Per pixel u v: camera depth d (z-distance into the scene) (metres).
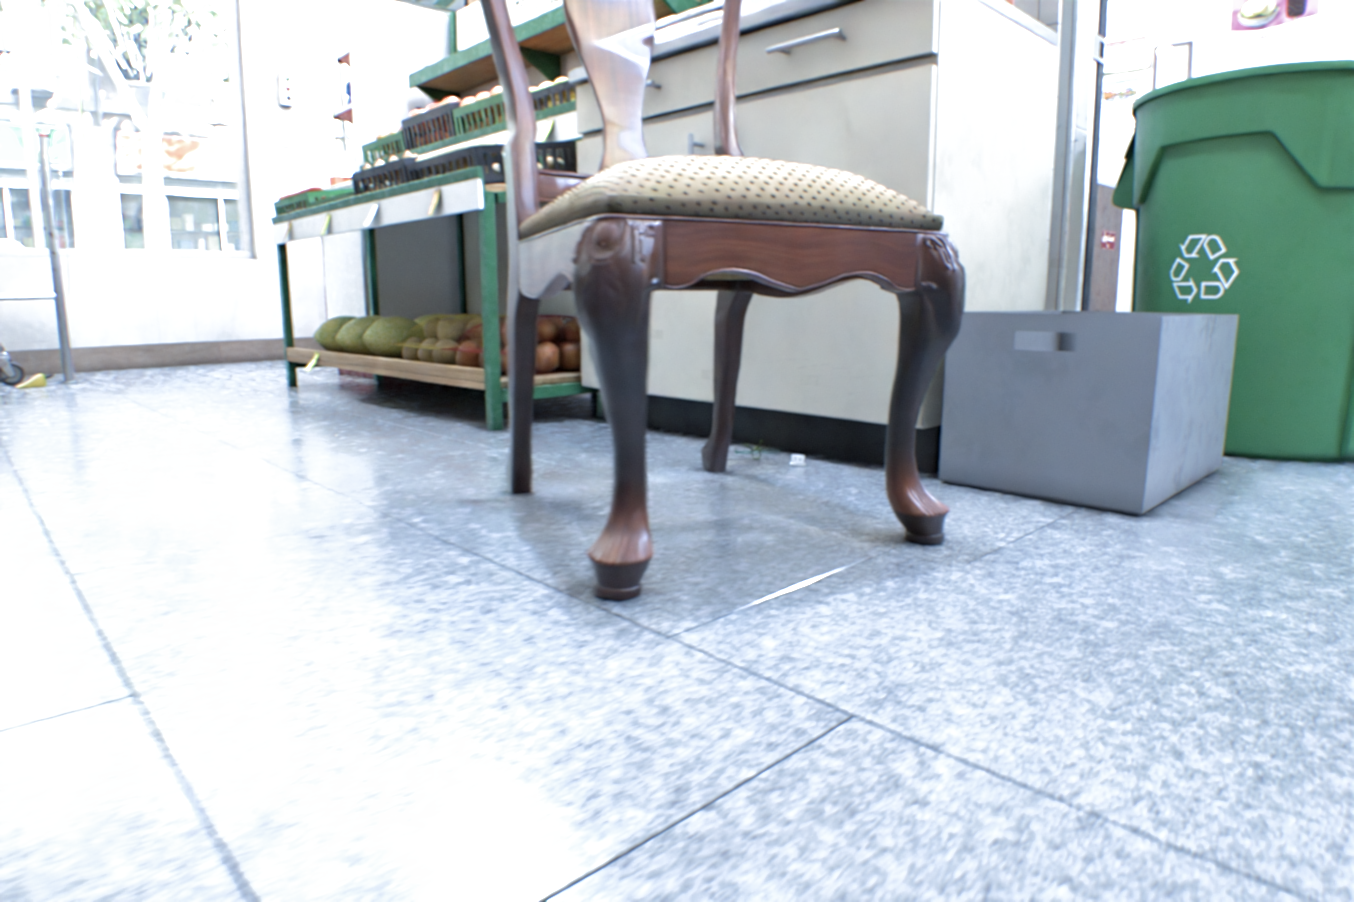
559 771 0.557
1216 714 0.622
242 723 0.613
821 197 0.919
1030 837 0.482
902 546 1.069
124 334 3.918
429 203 2.054
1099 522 1.176
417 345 2.514
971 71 1.420
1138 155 1.817
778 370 1.660
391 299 3.323
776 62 1.559
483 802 0.520
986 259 1.547
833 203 0.924
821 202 0.916
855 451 1.632
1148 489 1.200
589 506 1.276
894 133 1.401
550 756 0.575
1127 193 2.004
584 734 0.606
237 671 0.700
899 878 0.449
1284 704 0.633
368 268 3.193
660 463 1.609
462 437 1.912
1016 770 0.554
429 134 2.718
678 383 1.877
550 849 0.475
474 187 1.890
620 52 1.338
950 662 0.724
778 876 0.452
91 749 0.569
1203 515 1.211
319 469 1.552
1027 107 1.591
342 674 0.699
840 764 0.565
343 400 2.625
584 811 0.512
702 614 0.839
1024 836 0.483
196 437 1.920
